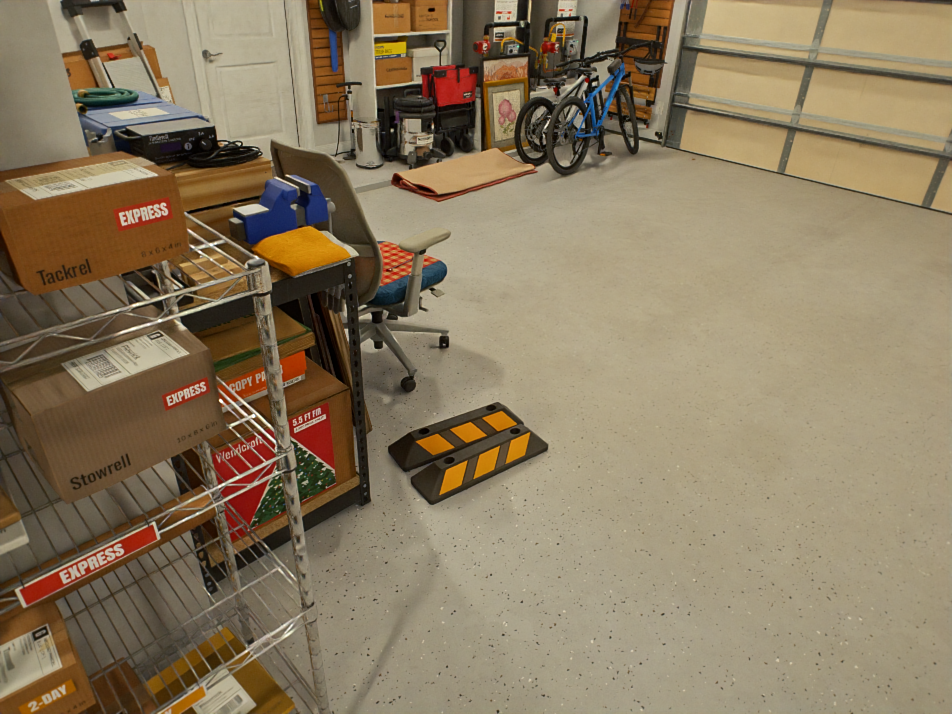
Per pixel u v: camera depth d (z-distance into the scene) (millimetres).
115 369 988
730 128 6370
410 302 2750
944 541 2272
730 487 2469
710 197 5499
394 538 2198
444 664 1816
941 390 3090
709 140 6562
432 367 3109
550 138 5546
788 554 2198
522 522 2280
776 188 5786
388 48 5832
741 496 2429
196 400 1072
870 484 2510
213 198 1897
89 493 994
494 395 2929
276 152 2519
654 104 6910
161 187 889
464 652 1850
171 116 2023
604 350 3298
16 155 1053
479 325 3475
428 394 2918
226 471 1902
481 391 2953
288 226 1898
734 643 1903
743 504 2394
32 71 1025
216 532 1983
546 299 3764
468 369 3104
